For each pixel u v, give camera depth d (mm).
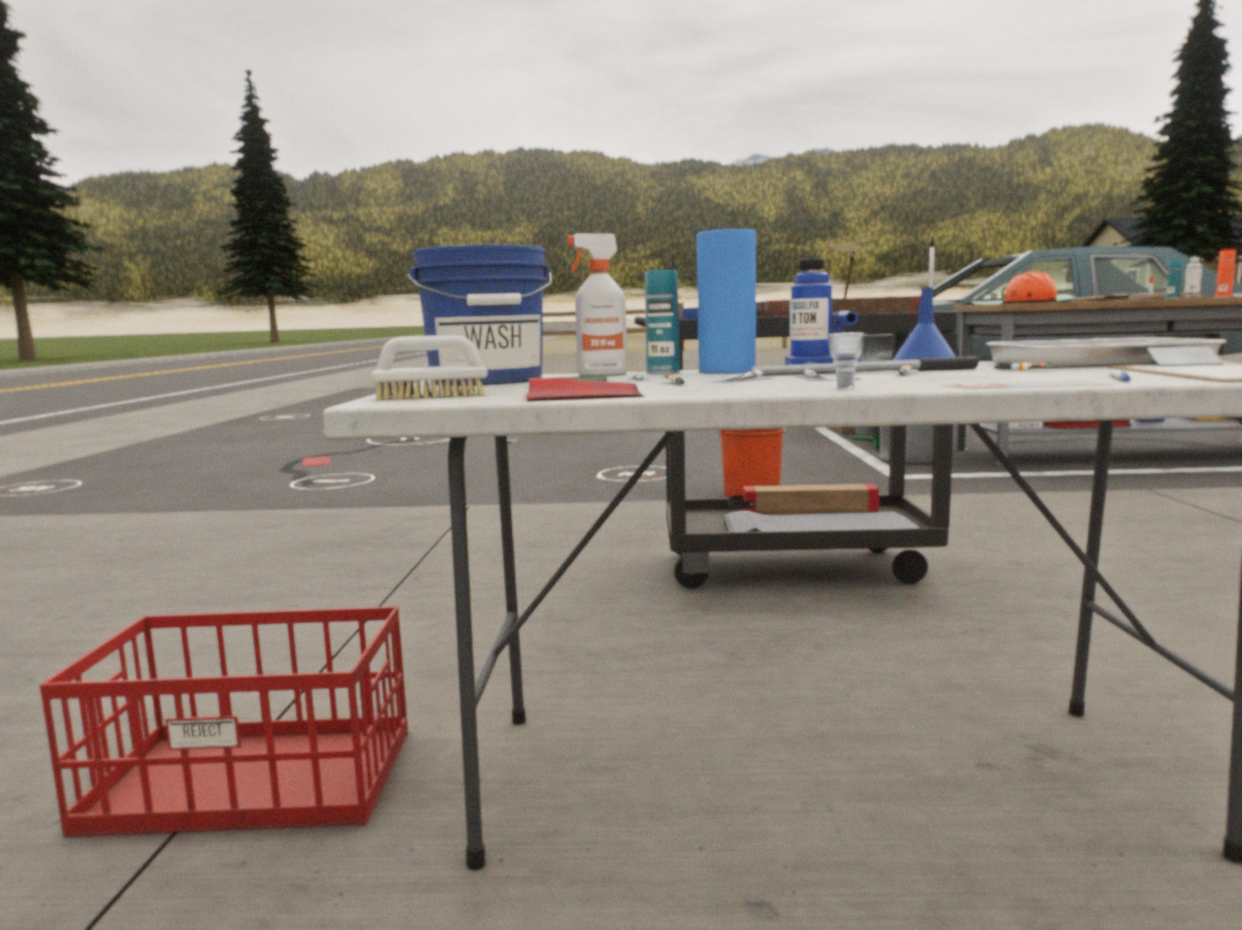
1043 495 3803
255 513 3925
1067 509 3532
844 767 1592
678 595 2597
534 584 2748
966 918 1189
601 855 1353
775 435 3850
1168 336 8227
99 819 1441
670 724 1780
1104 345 1459
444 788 1561
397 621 1716
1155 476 4141
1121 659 2035
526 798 1521
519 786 1561
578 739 1728
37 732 1830
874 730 1728
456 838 1409
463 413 1155
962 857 1321
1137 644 2121
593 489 4239
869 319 2438
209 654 2239
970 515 3480
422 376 1255
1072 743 1653
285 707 1914
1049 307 4309
